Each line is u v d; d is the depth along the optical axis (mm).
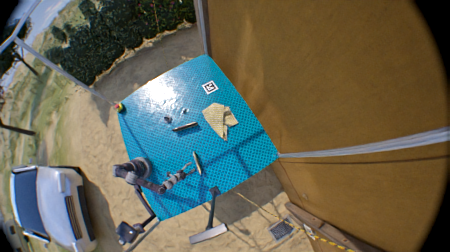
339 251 453
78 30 752
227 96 871
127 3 974
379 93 155
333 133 424
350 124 315
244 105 852
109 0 697
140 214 1376
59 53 751
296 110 623
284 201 1397
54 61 752
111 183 1482
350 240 303
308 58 369
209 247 1257
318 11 197
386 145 107
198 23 832
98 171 1524
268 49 556
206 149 785
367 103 213
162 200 705
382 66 111
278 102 741
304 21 273
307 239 1183
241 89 1158
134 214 1370
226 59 1067
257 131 805
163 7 1455
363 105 233
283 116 774
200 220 1370
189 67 948
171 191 721
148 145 798
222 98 868
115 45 1566
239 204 1419
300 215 976
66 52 844
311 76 408
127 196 1439
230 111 833
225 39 853
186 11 1789
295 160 879
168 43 2145
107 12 897
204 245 1267
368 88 191
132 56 2119
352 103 278
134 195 1447
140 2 1080
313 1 182
